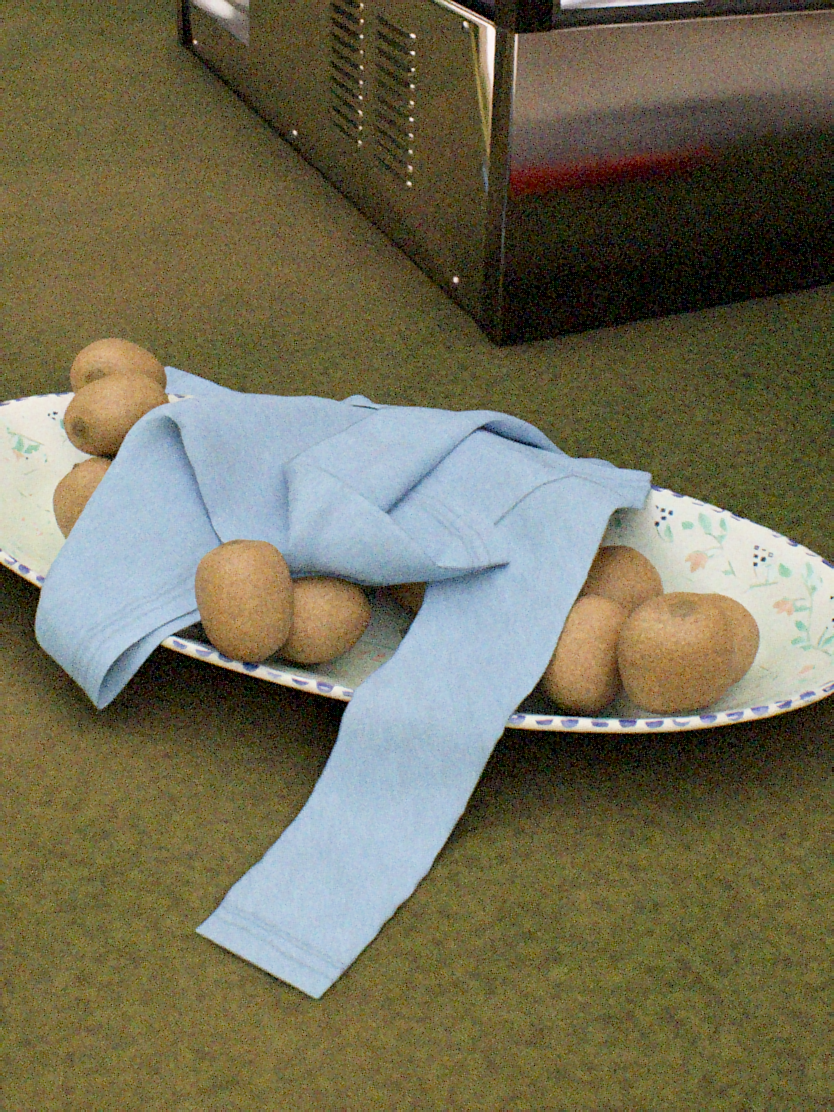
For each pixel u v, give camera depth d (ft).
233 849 1.640
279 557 1.811
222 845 1.645
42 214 3.597
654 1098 1.287
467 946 1.495
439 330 2.996
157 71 4.833
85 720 1.856
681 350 2.907
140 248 3.396
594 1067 1.329
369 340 2.951
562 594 1.832
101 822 1.675
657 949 1.480
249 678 1.950
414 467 2.084
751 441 2.559
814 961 1.445
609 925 1.518
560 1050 1.352
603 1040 1.362
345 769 1.707
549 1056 1.345
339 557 1.889
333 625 1.872
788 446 2.539
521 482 1.993
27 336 2.951
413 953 1.486
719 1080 1.302
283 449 2.110
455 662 1.799
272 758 1.796
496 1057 1.347
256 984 1.443
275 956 1.473
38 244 3.414
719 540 2.081
